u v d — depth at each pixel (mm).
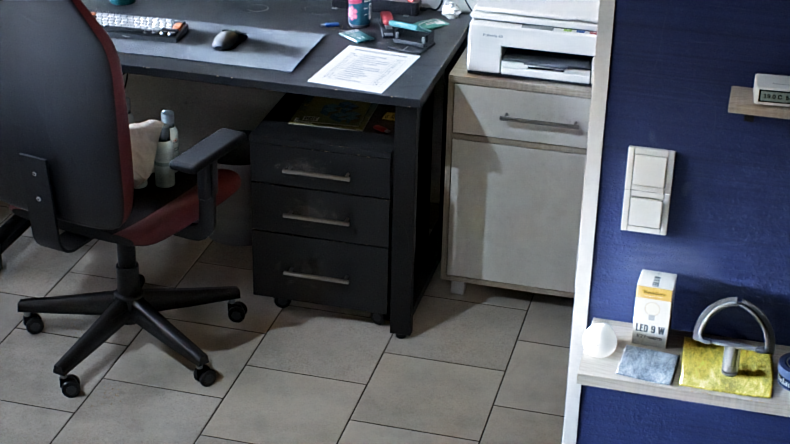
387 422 3963
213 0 4643
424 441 3891
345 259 4288
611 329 2688
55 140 3664
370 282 4299
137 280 4186
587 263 2784
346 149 4138
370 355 4254
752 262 2702
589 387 2895
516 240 4411
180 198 3973
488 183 4356
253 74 4105
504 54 4239
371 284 4301
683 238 2716
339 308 4482
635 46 2590
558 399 4077
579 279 2801
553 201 4328
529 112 4233
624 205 2709
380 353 4264
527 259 4428
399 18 4533
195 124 5020
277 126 4251
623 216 2718
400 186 4132
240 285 4592
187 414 3977
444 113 4671
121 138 3613
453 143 4331
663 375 2651
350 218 4228
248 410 3999
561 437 3920
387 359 4237
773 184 2631
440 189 4785
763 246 2684
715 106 2599
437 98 4761
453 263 4495
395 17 4540
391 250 4271
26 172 3733
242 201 4729
